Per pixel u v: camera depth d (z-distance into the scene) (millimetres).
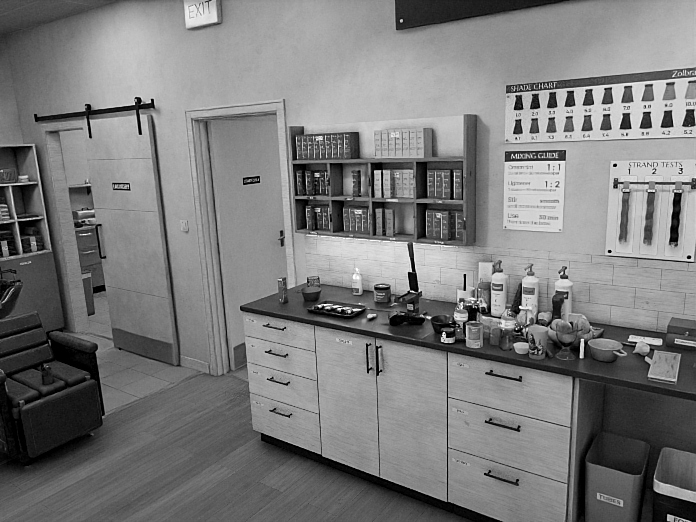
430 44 2900
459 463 2588
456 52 2828
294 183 3465
